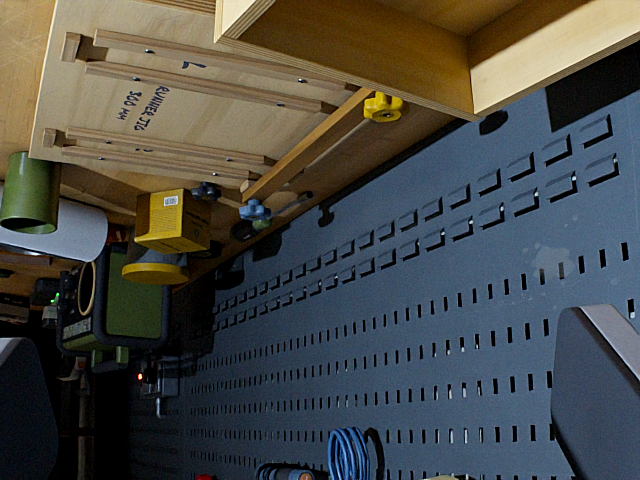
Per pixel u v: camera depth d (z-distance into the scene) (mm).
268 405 1204
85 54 636
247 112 766
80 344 1408
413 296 856
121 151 866
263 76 688
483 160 766
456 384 757
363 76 535
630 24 464
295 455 1086
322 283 1078
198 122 788
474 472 706
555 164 664
